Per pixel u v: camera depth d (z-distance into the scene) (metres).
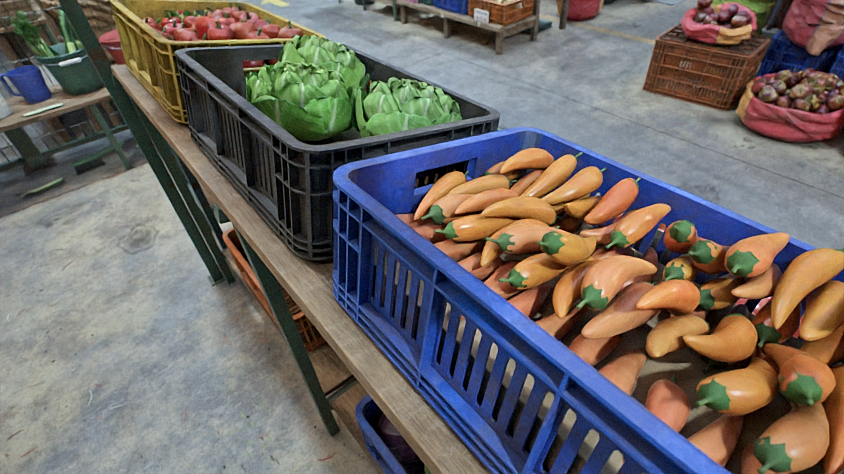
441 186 0.552
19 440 1.388
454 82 3.152
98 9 2.576
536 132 0.661
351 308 0.536
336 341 0.508
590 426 0.303
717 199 2.021
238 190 0.738
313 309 0.546
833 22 2.243
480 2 3.415
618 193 0.534
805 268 0.404
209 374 1.519
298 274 0.597
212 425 1.383
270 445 1.325
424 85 0.739
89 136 2.739
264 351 1.573
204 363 1.553
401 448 1.015
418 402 0.453
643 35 3.580
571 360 0.294
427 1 3.865
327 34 4.128
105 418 1.424
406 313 0.474
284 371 1.508
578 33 3.711
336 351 0.514
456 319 0.388
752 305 0.506
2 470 1.322
